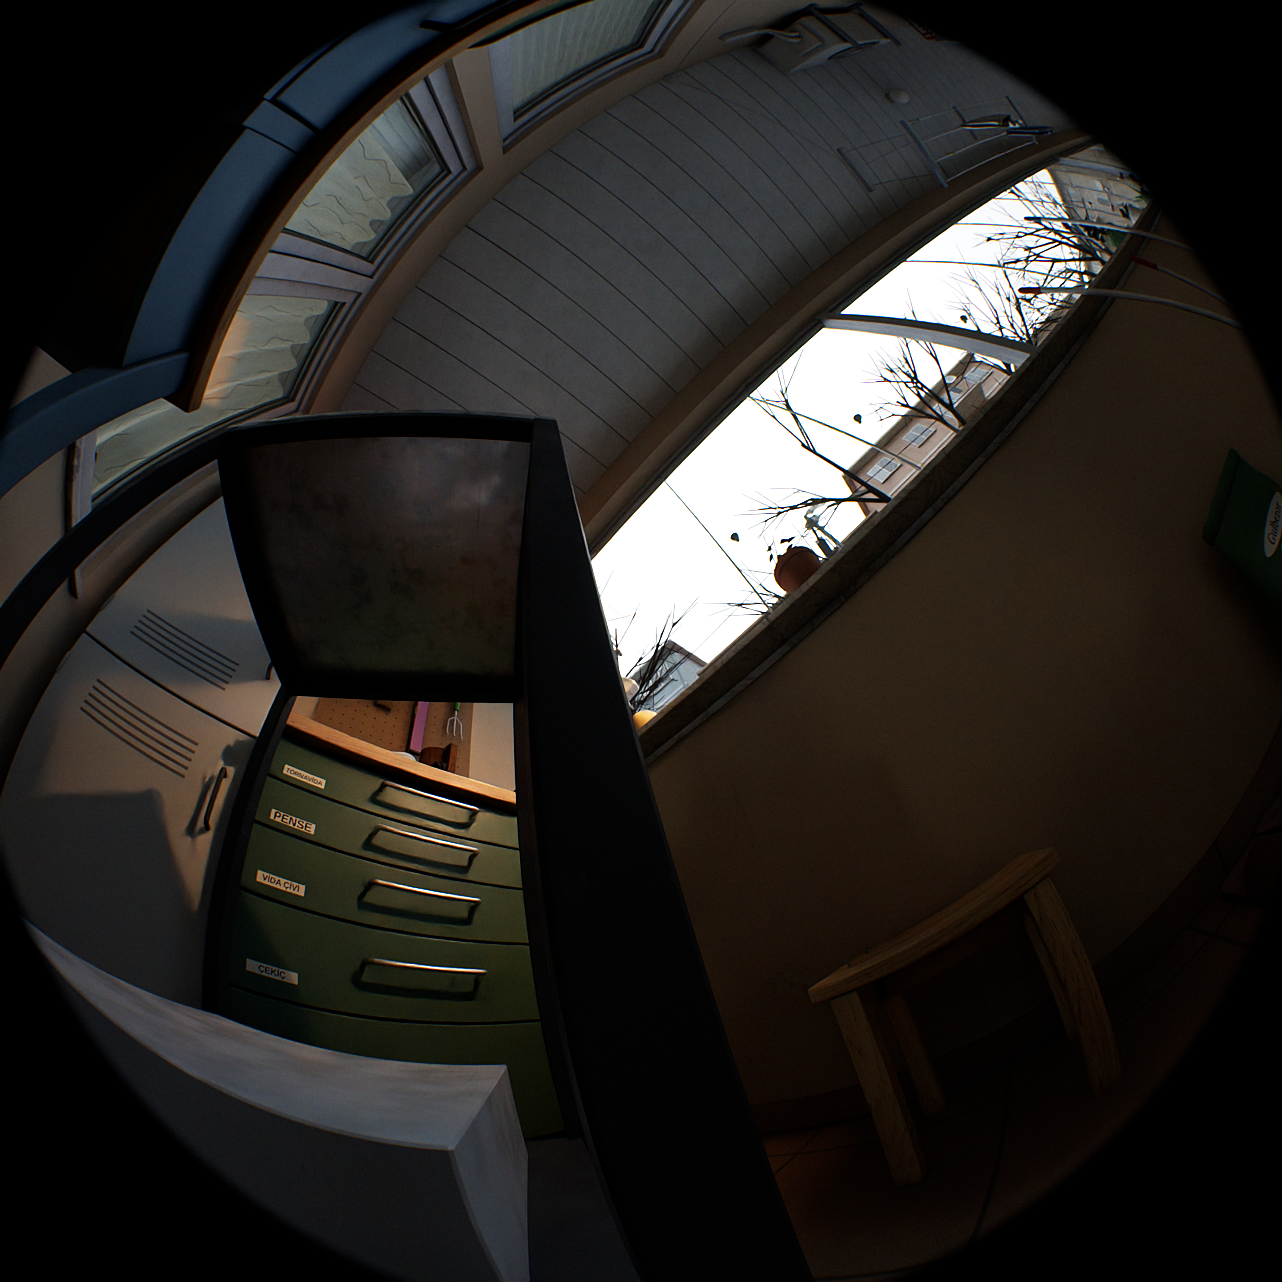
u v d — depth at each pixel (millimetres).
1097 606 399
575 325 1700
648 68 498
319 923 432
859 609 785
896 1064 331
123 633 378
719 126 925
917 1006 374
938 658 619
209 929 206
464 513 460
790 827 701
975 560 616
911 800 559
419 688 597
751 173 1169
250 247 112
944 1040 306
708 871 780
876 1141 205
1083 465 448
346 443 357
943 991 360
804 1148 266
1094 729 357
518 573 535
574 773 86
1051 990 212
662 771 1003
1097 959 196
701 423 1874
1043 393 532
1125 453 359
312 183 102
